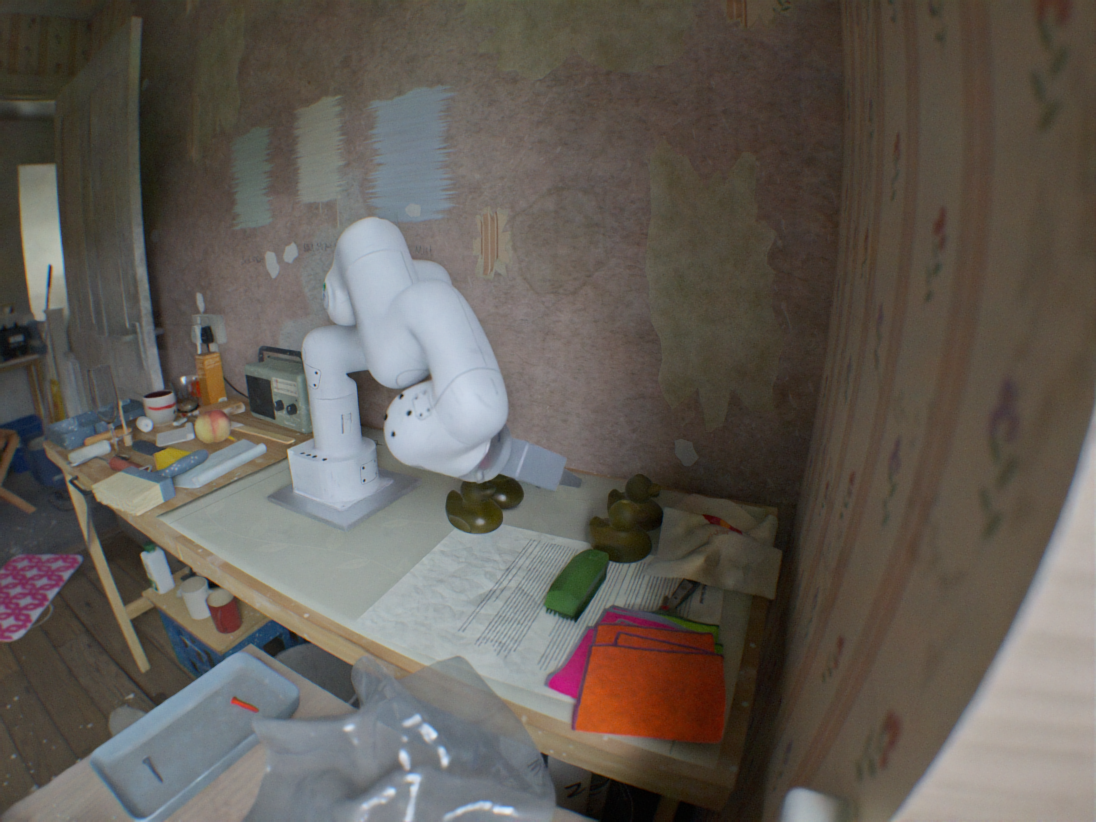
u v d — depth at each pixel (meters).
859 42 0.433
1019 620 0.098
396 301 0.490
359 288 0.519
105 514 2.230
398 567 0.686
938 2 0.172
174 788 0.332
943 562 0.162
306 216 1.160
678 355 0.862
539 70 0.816
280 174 1.164
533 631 0.570
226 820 0.318
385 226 0.543
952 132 0.182
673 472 0.926
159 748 0.368
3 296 2.551
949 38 0.168
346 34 0.964
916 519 0.206
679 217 0.793
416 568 0.685
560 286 0.924
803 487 0.774
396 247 0.539
